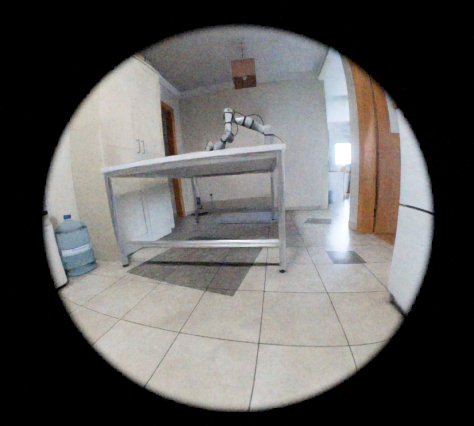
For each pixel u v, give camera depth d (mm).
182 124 3376
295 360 515
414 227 533
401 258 609
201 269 1216
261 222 2469
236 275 1103
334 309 729
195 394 417
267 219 2636
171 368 507
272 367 500
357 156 1668
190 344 610
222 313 775
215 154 991
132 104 1526
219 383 457
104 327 674
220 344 607
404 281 575
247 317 740
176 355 560
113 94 1288
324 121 2865
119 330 667
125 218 1499
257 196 3396
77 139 1272
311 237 1705
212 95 3138
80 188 1369
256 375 477
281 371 482
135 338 630
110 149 1327
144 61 1592
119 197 1435
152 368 500
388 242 1371
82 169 1321
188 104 3263
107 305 835
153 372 485
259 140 3162
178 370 501
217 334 655
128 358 529
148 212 1802
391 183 1480
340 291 846
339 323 644
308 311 738
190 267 1257
